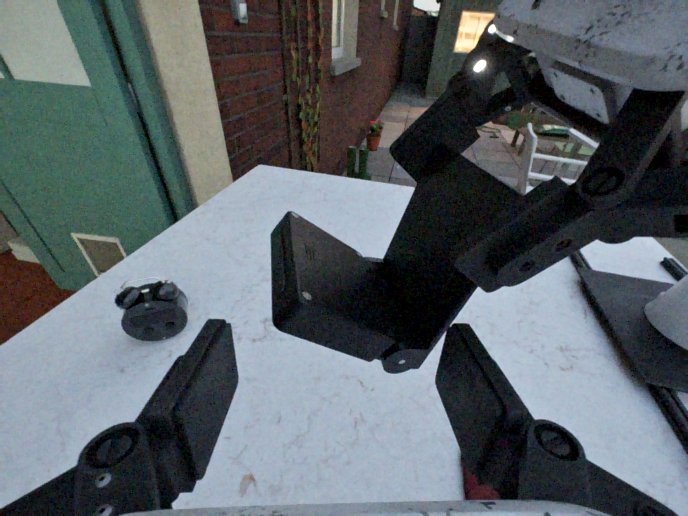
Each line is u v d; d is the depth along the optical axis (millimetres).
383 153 4115
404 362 145
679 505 349
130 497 56
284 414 403
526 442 71
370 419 405
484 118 156
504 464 77
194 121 1130
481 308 588
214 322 100
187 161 1239
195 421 79
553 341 533
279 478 346
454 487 349
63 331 486
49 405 394
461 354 99
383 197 961
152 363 451
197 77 1034
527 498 60
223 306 550
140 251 663
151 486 58
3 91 1076
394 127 5315
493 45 152
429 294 146
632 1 81
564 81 114
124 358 454
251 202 878
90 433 371
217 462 355
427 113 149
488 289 119
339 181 1041
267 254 683
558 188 87
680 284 526
